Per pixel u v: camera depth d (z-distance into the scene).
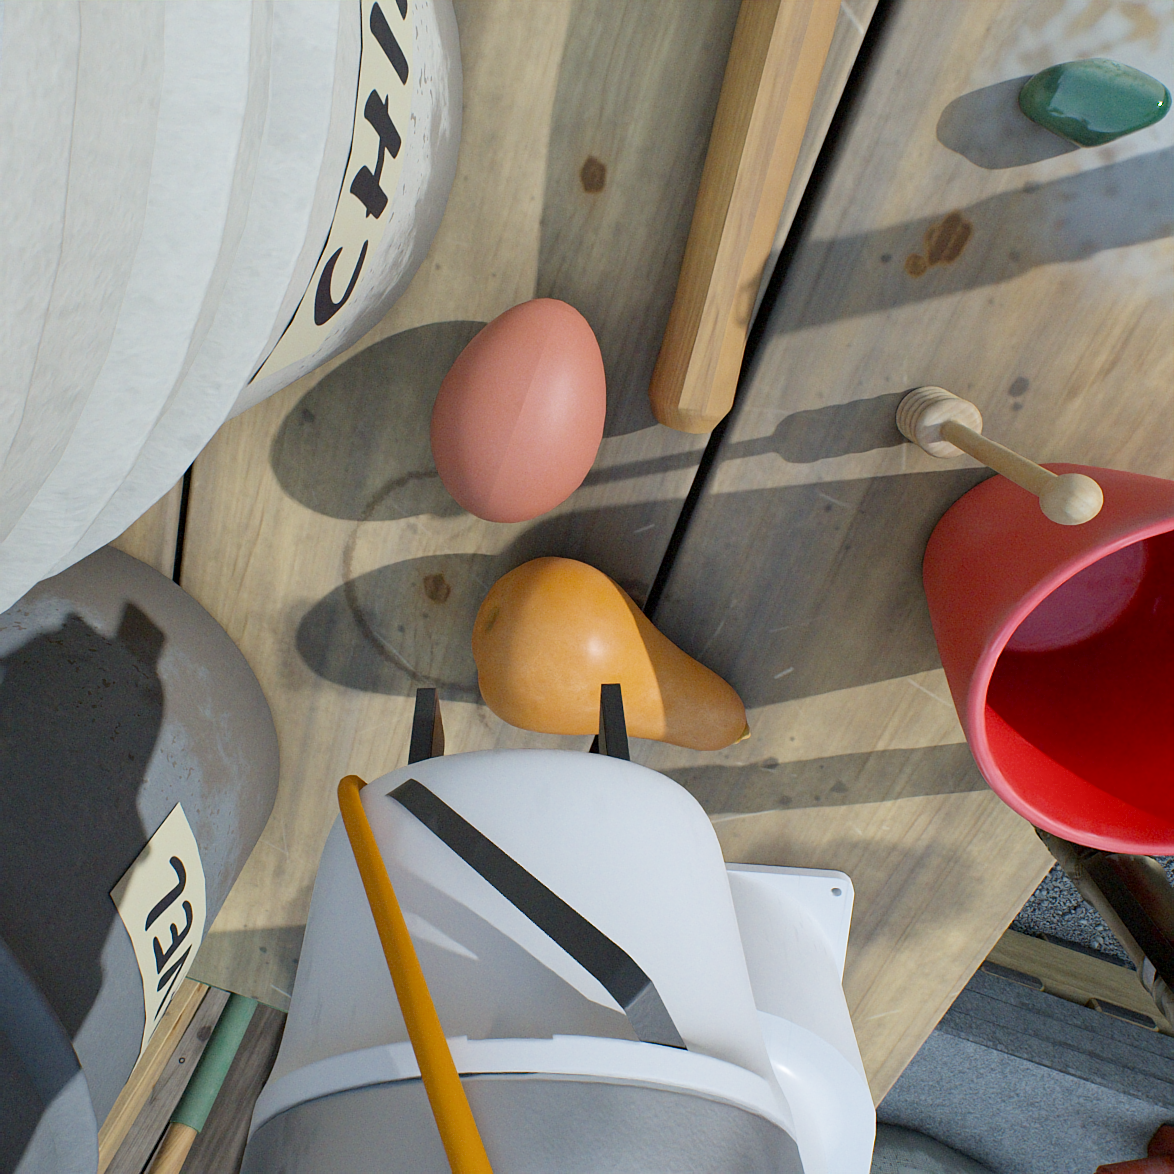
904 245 0.266
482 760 0.138
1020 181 0.254
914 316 0.273
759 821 0.358
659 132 0.264
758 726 0.340
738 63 0.226
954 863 0.350
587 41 0.258
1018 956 1.238
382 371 0.308
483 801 0.130
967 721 0.222
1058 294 0.264
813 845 0.358
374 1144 0.086
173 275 0.098
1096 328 0.266
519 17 0.258
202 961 0.449
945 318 0.272
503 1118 0.085
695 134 0.263
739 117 0.229
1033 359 0.272
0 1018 0.204
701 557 0.316
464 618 0.343
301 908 0.422
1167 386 0.269
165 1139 0.926
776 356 0.285
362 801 0.141
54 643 0.284
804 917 0.358
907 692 0.324
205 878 0.307
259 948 0.438
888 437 0.289
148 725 0.293
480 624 0.299
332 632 0.355
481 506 0.268
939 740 0.330
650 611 0.340
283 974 0.443
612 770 0.138
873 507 0.299
